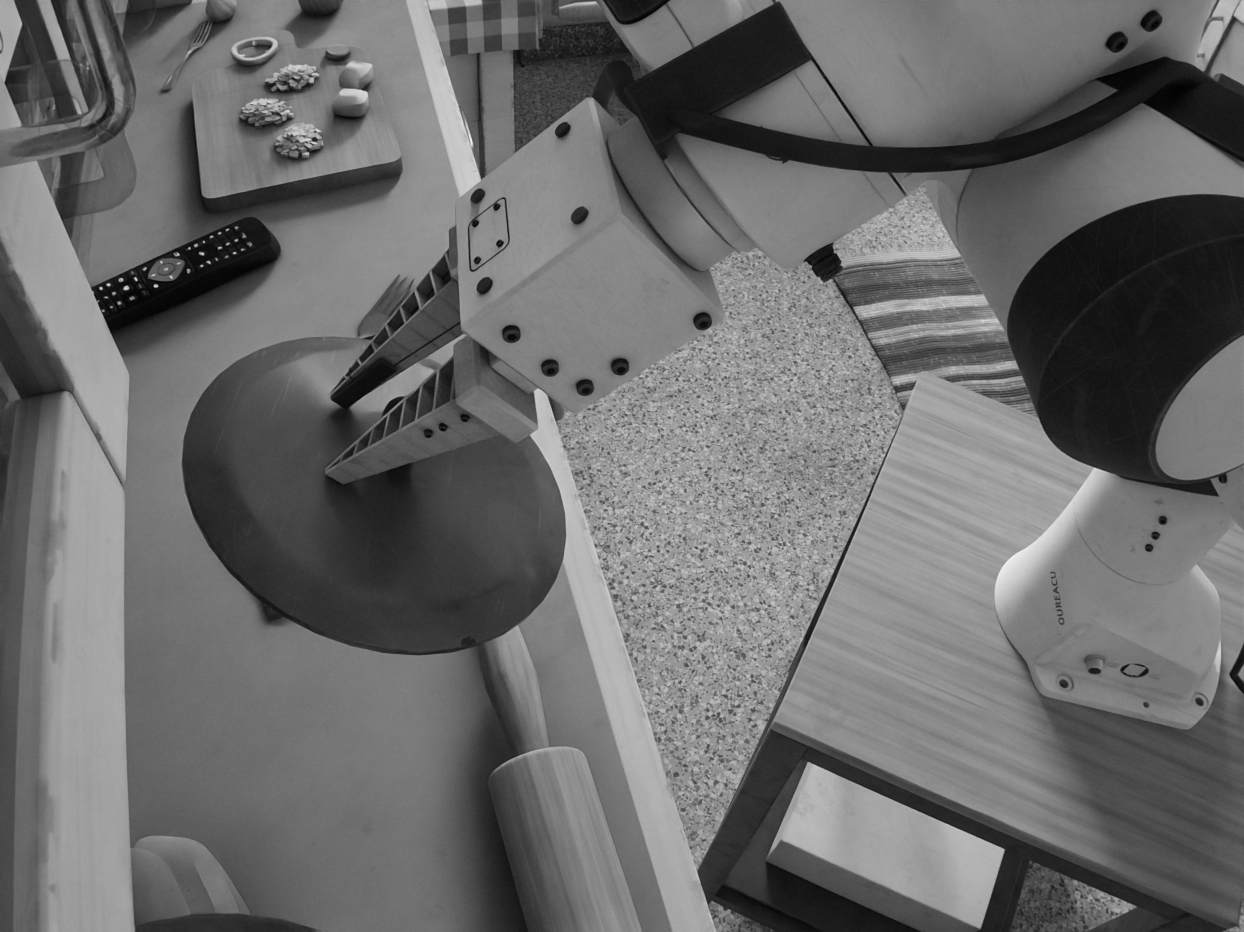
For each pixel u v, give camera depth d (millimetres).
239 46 1022
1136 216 256
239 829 555
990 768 777
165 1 1117
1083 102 291
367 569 381
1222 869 725
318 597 369
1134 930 802
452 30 1327
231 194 873
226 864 542
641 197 311
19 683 202
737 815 986
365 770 583
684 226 313
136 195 898
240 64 1009
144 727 589
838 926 1204
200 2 1131
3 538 224
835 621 855
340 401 416
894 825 1186
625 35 294
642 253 308
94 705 226
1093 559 741
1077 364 266
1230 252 237
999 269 306
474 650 635
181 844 488
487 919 534
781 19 268
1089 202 271
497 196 348
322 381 431
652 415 1892
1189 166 261
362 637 372
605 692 623
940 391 1024
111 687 242
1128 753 786
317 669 621
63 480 237
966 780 771
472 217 352
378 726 600
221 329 795
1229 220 241
